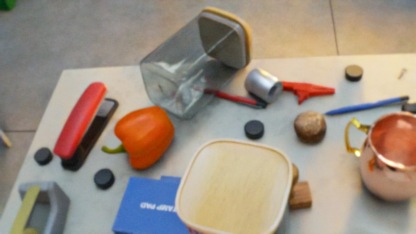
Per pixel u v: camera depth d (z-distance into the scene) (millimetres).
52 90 2012
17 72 2153
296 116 655
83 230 587
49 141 706
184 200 409
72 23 2350
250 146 437
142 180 606
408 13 1954
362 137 610
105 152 627
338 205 549
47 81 2062
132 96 742
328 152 603
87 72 804
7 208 631
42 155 672
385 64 693
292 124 646
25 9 2548
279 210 386
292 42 1948
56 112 748
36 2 2578
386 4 2020
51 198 579
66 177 652
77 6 2457
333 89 663
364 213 535
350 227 526
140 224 561
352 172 576
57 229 572
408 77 667
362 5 2042
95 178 626
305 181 558
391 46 1831
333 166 587
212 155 438
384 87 662
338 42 1900
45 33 2335
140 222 563
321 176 581
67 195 629
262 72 673
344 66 705
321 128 603
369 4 2039
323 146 611
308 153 608
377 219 526
